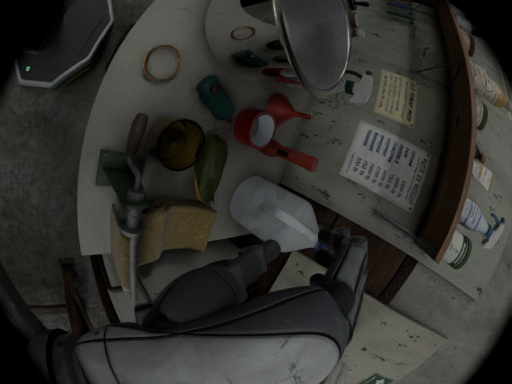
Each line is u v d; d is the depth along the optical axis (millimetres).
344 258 79
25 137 269
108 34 341
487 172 156
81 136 623
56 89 302
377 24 364
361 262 82
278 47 179
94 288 982
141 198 177
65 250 709
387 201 445
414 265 384
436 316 286
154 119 253
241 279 95
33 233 446
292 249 442
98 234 245
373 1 320
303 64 353
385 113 434
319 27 273
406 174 407
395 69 380
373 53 418
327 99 550
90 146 183
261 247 128
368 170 480
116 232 207
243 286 95
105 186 231
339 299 53
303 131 606
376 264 468
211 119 342
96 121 173
